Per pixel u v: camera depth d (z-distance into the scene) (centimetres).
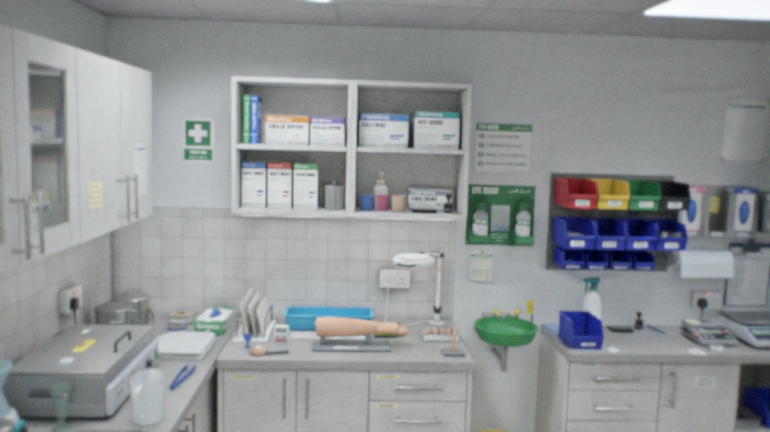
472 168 320.7
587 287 321.9
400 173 316.1
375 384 272.4
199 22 306.5
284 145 289.3
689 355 289.7
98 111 217.4
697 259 321.0
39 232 170.7
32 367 205.2
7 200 161.1
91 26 287.6
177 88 309.4
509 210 323.1
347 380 271.6
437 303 321.1
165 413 211.7
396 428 275.1
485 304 328.9
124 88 241.5
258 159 311.9
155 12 290.9
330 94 310.1
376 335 297.2
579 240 304.9
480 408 335.0
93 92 212.8
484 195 321.8
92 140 212.9
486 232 317.5
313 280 322.2
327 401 272.2
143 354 235.7
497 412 335.7
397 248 322.5
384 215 293.8
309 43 310.1
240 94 296.4
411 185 317.0
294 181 298.9
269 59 310.0
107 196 227.1
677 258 323.7
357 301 324.5
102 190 222.4
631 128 322.4
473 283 327.3
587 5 250.9
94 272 294.8
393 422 274.7
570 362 291.6
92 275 292.6
